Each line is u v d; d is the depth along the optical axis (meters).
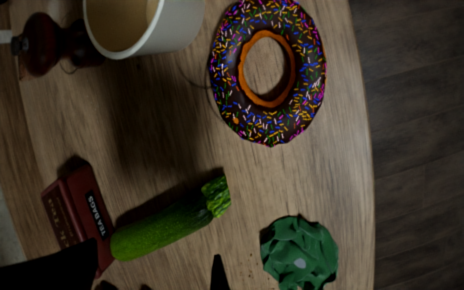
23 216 0.339
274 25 0.162
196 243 0.275
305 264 0.220
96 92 0.280
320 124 0.193
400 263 0.943
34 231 0.356
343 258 0.211
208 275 0.281
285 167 0.215
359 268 0.207
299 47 0.159
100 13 0.167
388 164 0.885
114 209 0.317
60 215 0.277
